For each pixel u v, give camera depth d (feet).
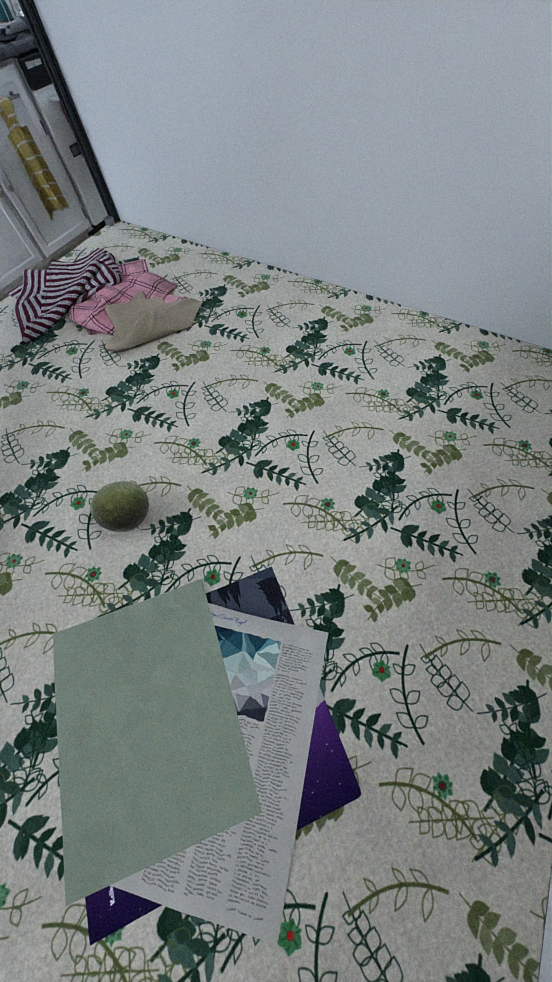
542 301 2.068
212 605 1.526
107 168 2.710
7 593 1.585
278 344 2.321
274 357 2.265
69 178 6.882
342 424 2.007
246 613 1.531
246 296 2.560
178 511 1.765
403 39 1.509
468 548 1.658
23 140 5.759
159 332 2.293
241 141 2.123
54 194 6.425
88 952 1.077
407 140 1.768
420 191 1.913
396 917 1.104
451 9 1.391
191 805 1.230
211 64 1.888
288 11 1.599
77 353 2.303
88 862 1.166
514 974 1.046
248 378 2.182
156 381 2.179
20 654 1.468
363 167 1.944
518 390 2.110
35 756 1.306
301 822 1.203
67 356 2.291
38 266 6.989
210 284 2.632
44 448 1.954
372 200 2.054
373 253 2.296
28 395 2.138
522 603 1.539
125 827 1.206
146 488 1.828
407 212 2.021
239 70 1.853
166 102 2.141
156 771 1.273
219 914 1.110
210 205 2.559
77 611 1.545
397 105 1.682
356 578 1.598
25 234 6.510
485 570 1.609
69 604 1.560
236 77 1.883
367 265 2.379
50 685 1.413
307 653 1.453
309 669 1.426
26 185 6.231
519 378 2.155
